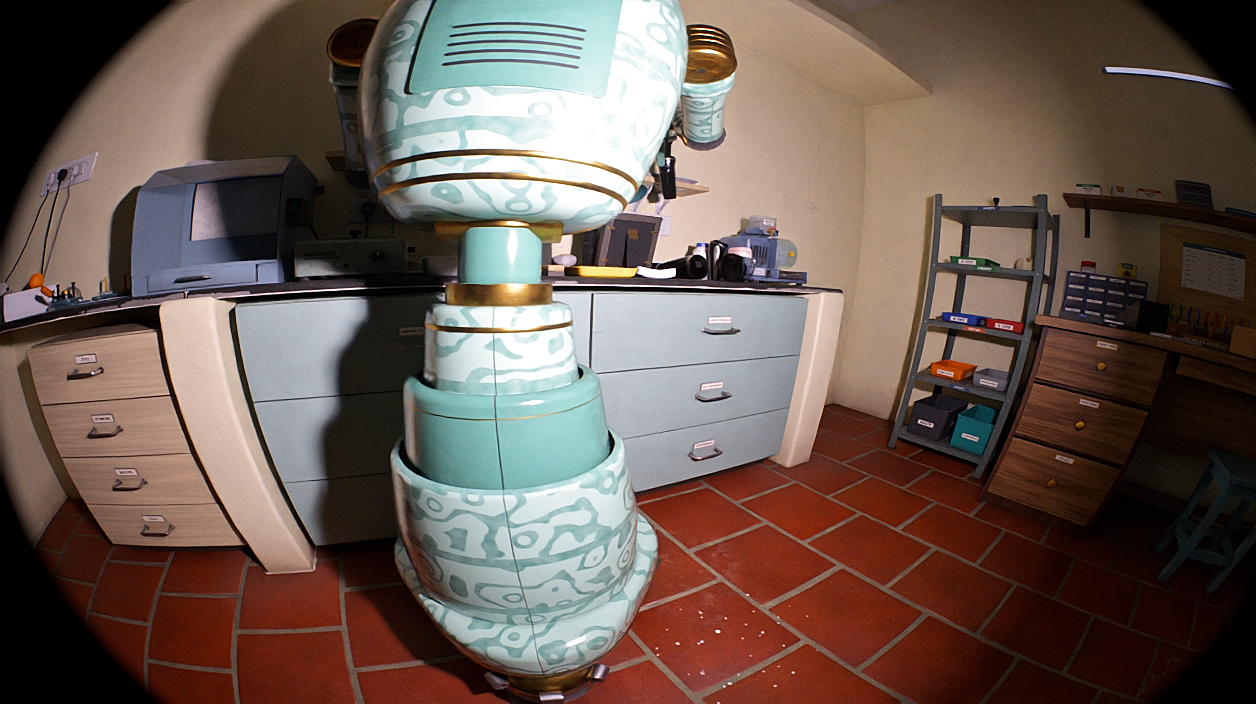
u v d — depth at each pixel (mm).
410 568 523
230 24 365
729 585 813
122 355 402
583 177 359
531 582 422
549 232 445
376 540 825
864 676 496
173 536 489
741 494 1247
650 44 309
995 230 1398
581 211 402
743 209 1536
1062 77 842
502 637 409
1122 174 845
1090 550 725
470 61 253
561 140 322
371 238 670
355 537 741
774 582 818
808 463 1480
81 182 309
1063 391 887
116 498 391
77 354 320
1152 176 733
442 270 713
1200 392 712
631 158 385
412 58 247
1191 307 704
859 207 1908
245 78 533
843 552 924
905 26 1309
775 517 1110
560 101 299
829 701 443
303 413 638
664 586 806
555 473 443
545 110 299
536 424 424
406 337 715
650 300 967
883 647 570
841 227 1871
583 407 471
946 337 1683
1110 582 557
